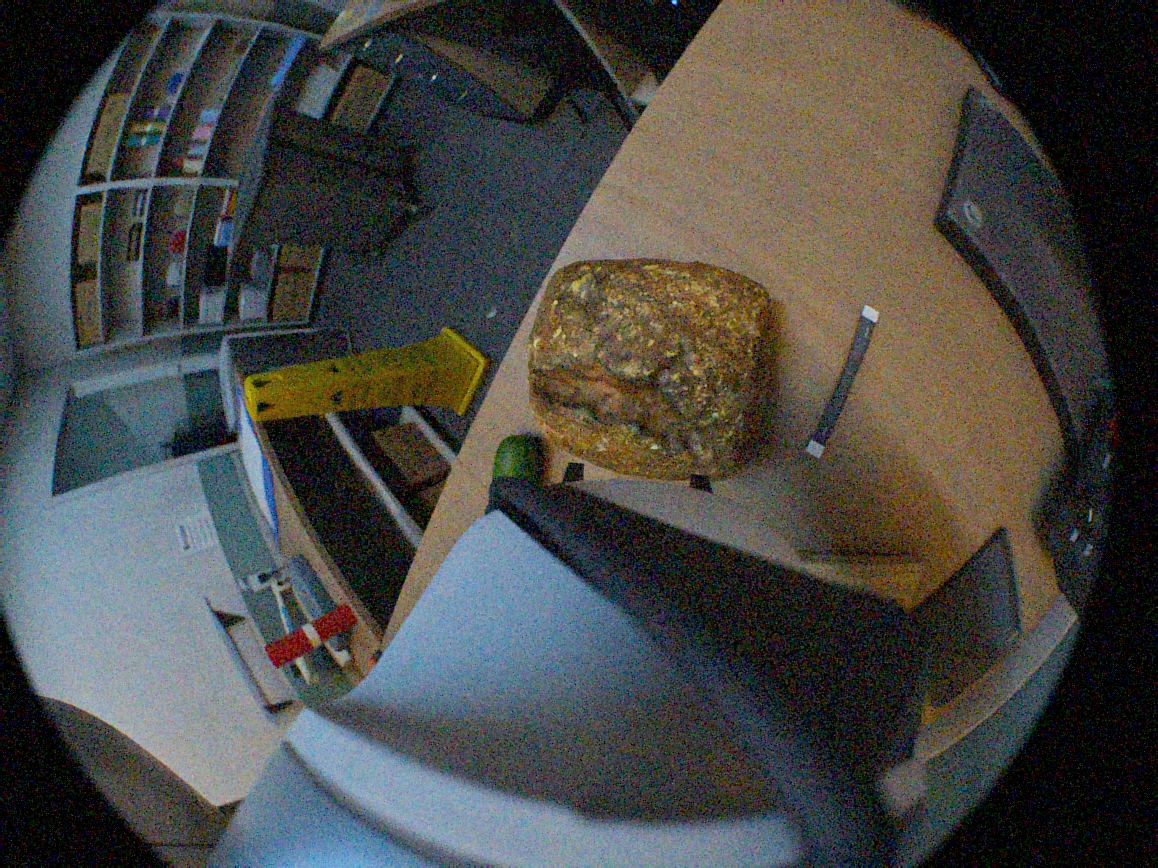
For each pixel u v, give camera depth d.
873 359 0.157
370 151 1.157
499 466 0.291
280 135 0.756
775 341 0.195
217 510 1.061
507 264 1.270
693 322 0.155
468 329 1.438
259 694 0.665
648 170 0.209
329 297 2.086
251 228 0.923
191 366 1.508
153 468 0.913
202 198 1.081
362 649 0.814
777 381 0.200
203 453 1.174
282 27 0.512
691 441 0.178
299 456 1.555
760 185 0.170
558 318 0.197
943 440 0.131
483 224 1.287
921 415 0.141
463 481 0.379
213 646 0.677
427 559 0.459
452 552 0.055
